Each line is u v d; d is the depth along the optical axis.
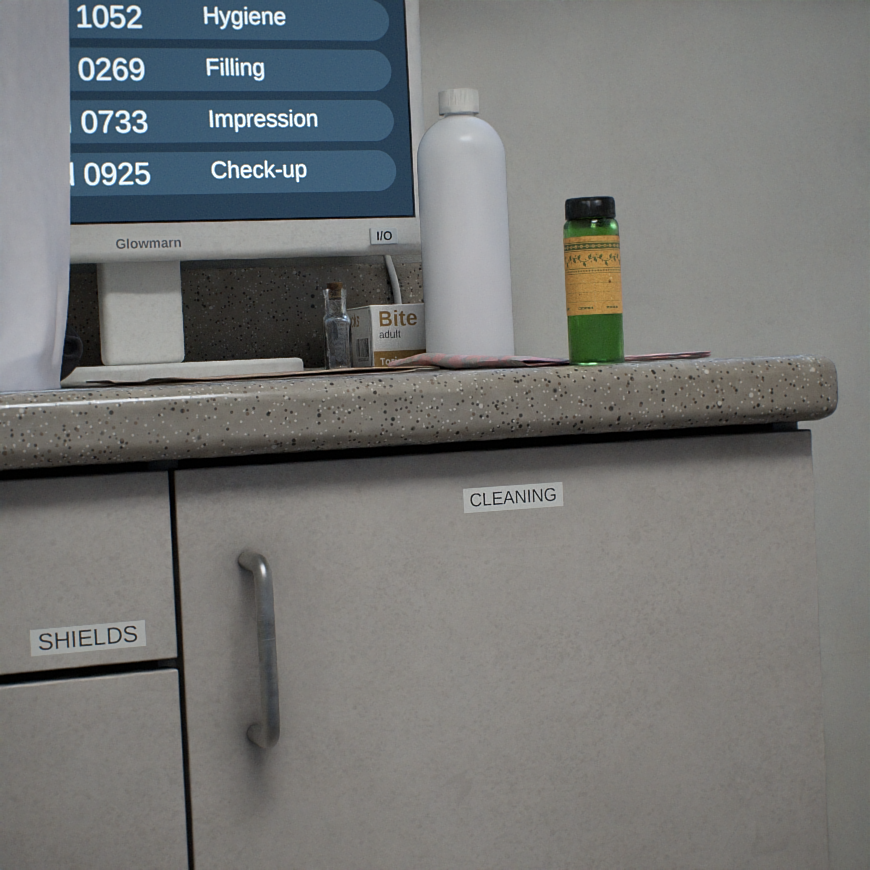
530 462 1.209
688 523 1.245
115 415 1.104
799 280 1.893
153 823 1.136
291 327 1.706
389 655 1.181
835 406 1.259
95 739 1.124
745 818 1.262
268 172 1.548
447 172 1.471
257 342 1.696
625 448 1.230
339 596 1.171
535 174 1.802
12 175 1.216
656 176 1.842
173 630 1.138
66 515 1.117
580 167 1.816
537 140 1.802
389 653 1.181
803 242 1.894
